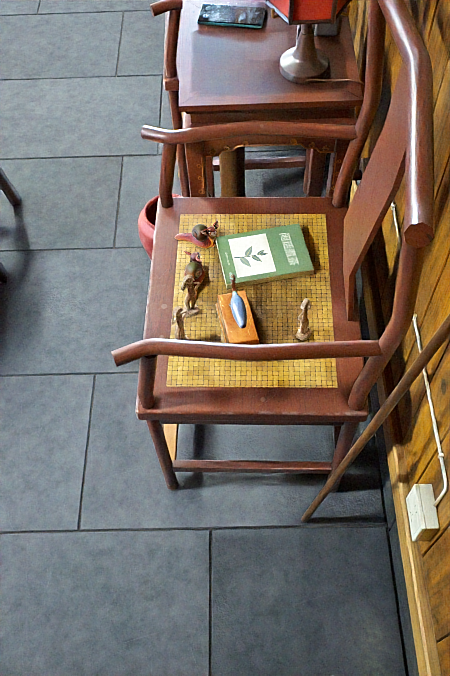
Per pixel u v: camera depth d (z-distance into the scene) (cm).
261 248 154.3
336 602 161.0
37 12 293.8
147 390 129.1
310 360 140.2
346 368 139.0
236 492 176.2
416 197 86.8
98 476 179.7
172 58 185.4
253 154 242.7
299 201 164.1
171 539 170.2
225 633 158.2
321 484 176.6
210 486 177.2
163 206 164.0
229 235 156.7
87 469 180.9
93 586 164.8
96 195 234.5
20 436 186.7
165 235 159.7
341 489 175.7
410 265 94.4
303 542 168.7
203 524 172.0
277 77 150.2
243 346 115.4
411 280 97.1
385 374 160.6
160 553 168.4
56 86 266.3
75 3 296.0
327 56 153.5
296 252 153.4
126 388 193.6
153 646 157.2
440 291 120.2
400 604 158.5
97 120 254.9
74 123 254.4
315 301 148.1
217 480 178.1
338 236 157.8
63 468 181.3
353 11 200.3
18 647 158.1
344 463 137.2
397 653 154.8
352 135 144.0
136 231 225.1
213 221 161.4
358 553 166.9
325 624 158.5
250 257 153.1
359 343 115.3
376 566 165.1
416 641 134.7
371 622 158.4
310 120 152.2
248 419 136.6
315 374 138.4
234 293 138.6
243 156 185.0
